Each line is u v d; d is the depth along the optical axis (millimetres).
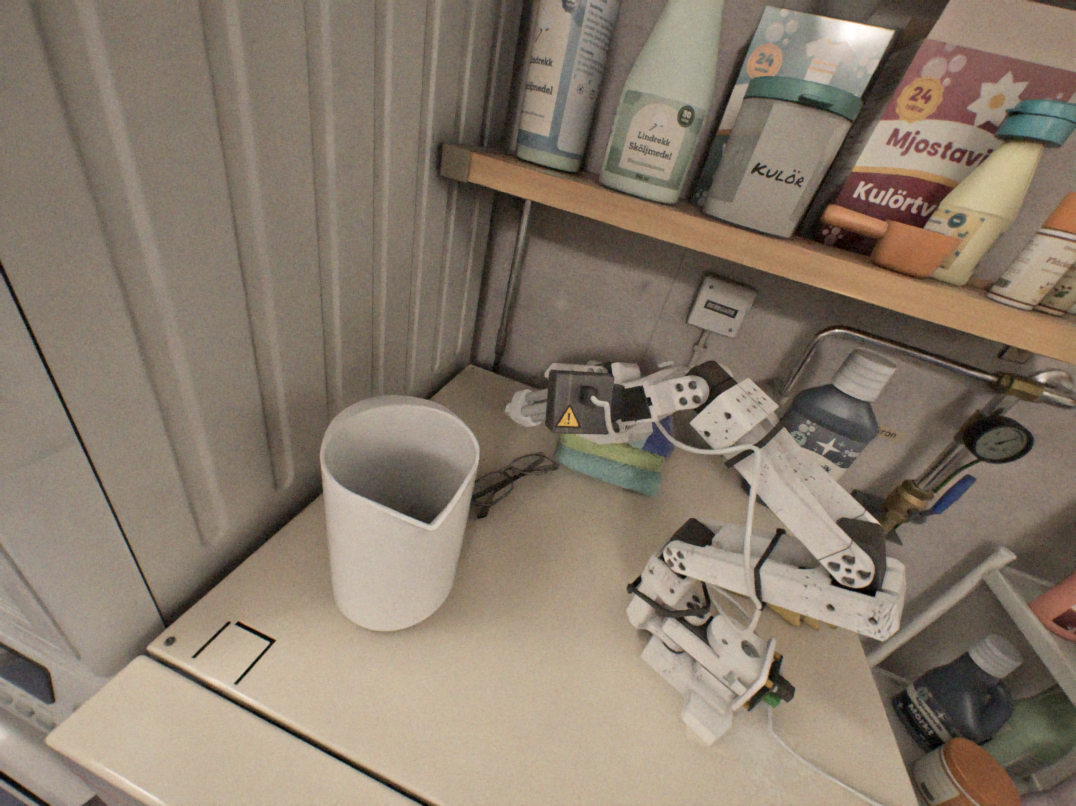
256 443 356
